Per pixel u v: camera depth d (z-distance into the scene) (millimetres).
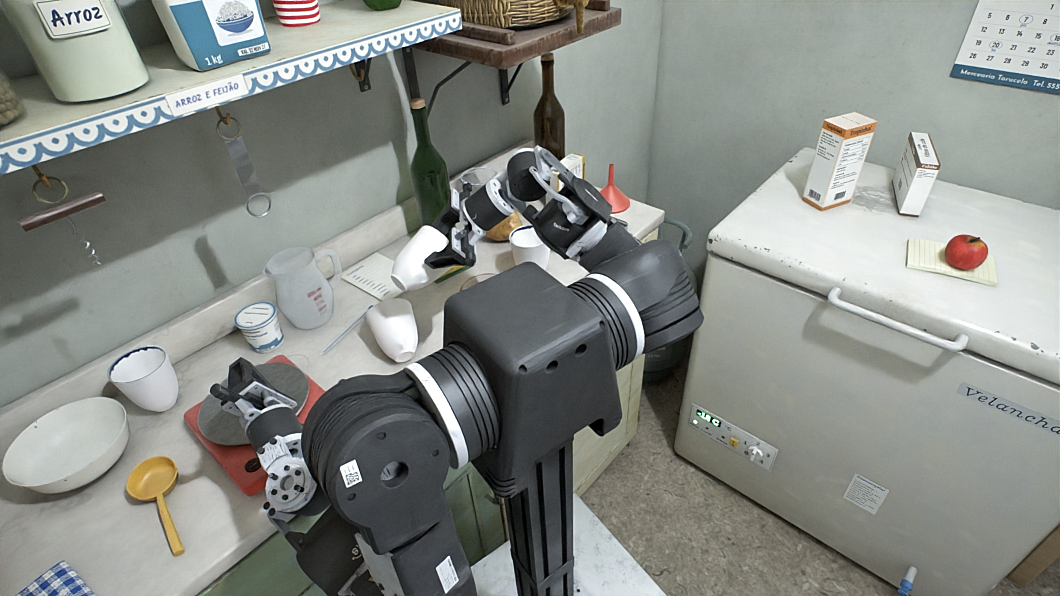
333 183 1096
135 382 816
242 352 986
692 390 1571
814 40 1488
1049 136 1265
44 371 845
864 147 1240
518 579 803
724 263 1286
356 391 451
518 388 441
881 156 1519
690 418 1632
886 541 1372
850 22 1414
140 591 668
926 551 1306
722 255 1275
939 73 1344
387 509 430
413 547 461
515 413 456
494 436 474
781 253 1188
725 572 1507
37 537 728
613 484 1730
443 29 858
